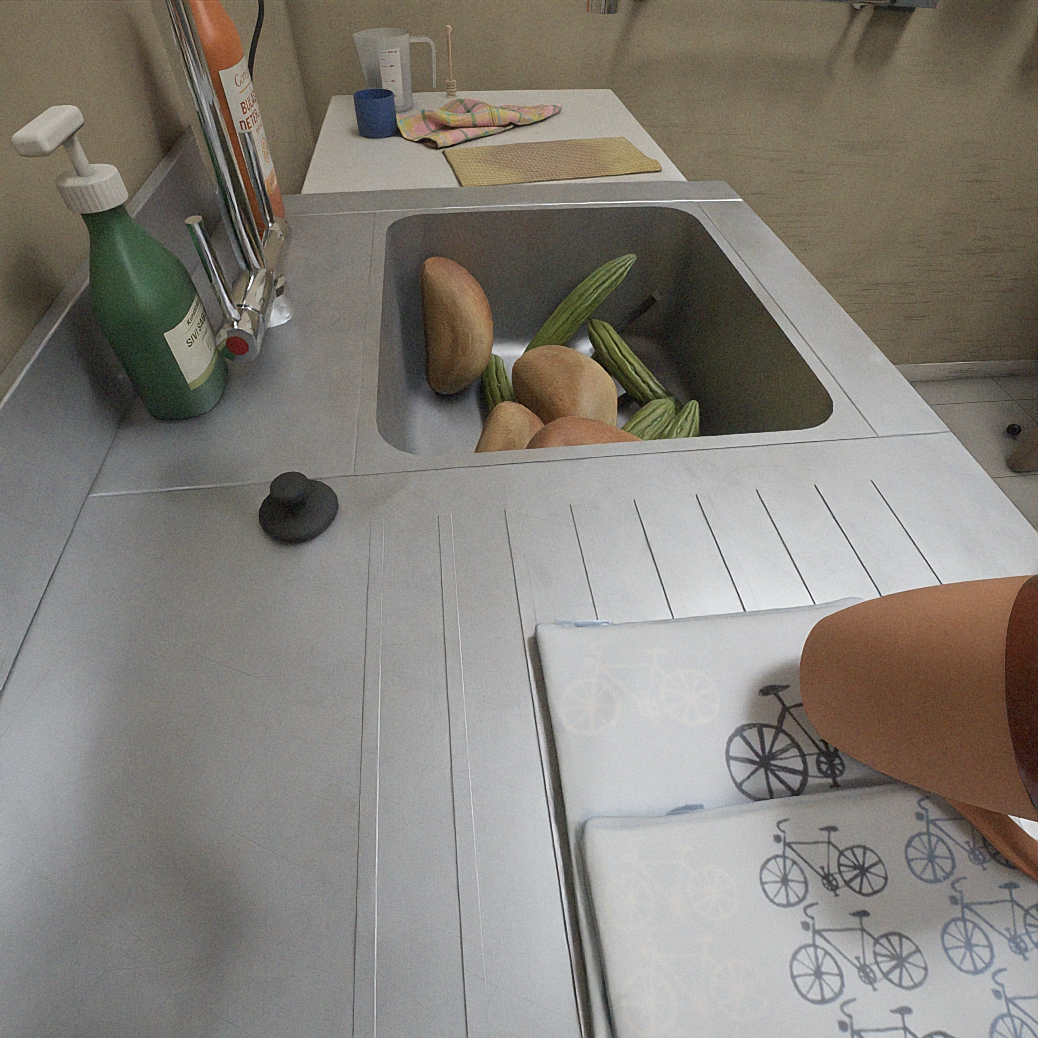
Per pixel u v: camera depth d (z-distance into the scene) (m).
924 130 1.304
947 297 1.678
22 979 0.201
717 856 0.219
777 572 0.323
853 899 0.212
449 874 0.227
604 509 0.351
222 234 0.582
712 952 0.200
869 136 1.305
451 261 0.622
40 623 0.296
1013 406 1.846
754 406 0.539
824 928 0.206
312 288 0.513
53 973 0.202
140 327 0.340
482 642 0.293
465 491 0.359
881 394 0.427
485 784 0.250
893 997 0.190
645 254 0.681
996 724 0.167
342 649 0.290
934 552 0.333
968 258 1.582
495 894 0.223
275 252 0.474
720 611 0.306
